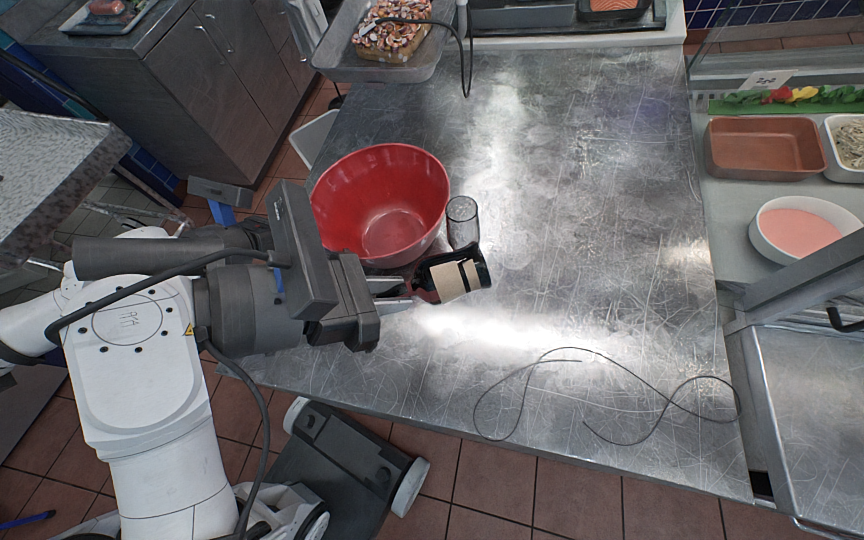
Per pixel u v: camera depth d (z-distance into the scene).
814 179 0.786
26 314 0.448
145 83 1.544
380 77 0.667
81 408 0.221
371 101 1.035
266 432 0.296
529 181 0.812
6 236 1.172
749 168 0.771
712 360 0.584
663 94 0.876
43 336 0.457
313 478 1.252
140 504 0.251
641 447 0.543
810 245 0.647
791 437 0.489
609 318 0.640
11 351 0.445
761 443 0.516
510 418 0.588
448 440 1.399
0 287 2.080
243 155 1.990
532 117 0.906
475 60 1.053
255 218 0.645
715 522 1.176
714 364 0.581
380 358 0.669
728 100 0.880
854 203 0.706
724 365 0.578
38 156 1.494
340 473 1.247
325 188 0.720
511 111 0.928
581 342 0.628
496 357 0.638
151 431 0.241
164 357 0.244
